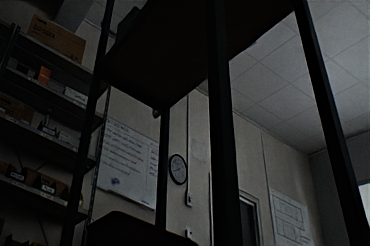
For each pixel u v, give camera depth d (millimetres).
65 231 912
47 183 2898
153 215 3502
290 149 5276
